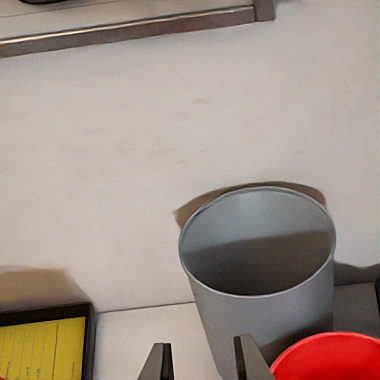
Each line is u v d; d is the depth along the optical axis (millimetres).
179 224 829
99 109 746
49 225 827
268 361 756
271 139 769
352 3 688
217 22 675
